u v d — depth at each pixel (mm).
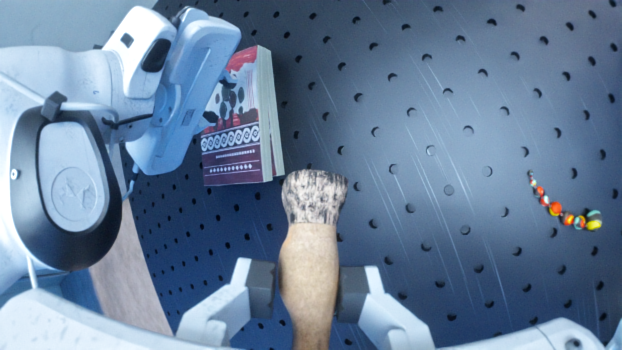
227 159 413
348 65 362
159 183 578
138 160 291
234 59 403
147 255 622
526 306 244
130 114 205
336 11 369
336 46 370
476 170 285
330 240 107
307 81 393
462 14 283
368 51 348
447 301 296
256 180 384
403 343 70
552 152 237
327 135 378
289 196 116
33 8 450
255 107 381
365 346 347
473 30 278
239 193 455
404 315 80
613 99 188
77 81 154
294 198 113
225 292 86
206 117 367
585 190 213
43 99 114
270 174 392
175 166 348
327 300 95
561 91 227
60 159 127
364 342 348
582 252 210
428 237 312
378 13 338
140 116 212
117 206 166
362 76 353
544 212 242
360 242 355
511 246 261
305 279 97
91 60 169
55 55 137
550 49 229
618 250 180
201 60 269
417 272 317
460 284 290
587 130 210
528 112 251
